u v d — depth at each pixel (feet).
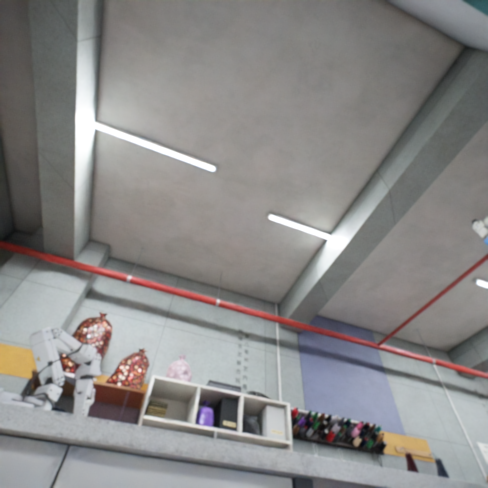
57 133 7.787
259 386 10.605
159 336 10.575
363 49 7.439
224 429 8.103
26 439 1.591
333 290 11.247
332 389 11.588
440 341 15.264
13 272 9.620
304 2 6.903
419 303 13.449
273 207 10.474
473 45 6.716
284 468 1.875
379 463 9.978
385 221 9.183
